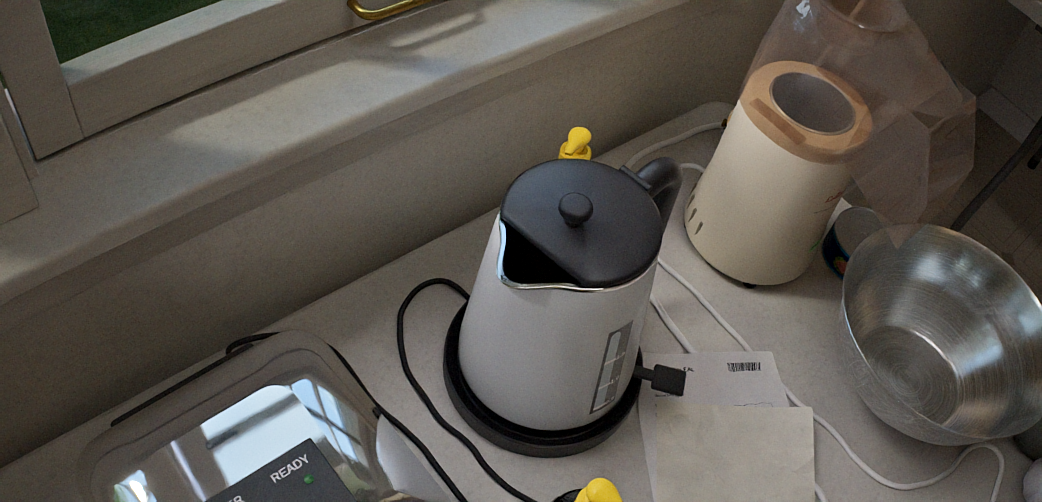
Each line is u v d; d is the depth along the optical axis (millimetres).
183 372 719
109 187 543
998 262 783
